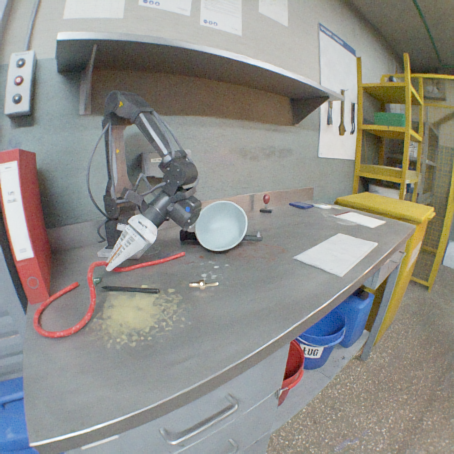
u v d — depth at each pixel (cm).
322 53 117.8
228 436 42.6
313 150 135.0
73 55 41.6
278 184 122.8
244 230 65.5
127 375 27.2
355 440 76.8
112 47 43.6
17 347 52.3
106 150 57.1
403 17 124.0
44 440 14.1
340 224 95.9
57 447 15.0
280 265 60.9
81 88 55.3
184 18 67.0
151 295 46.6
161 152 51.1
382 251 69.1
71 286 44.9
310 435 83.6
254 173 110.5
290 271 57.9
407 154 140.2
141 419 22.6
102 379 25.6
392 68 198.2
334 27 120.9
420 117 162.8
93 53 41.1
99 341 32.5
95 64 51.6
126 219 63.0
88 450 20.4
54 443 14.8
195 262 61.8
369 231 87.9
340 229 89.5
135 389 25.2
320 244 74.5
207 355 32.5
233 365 31.0
